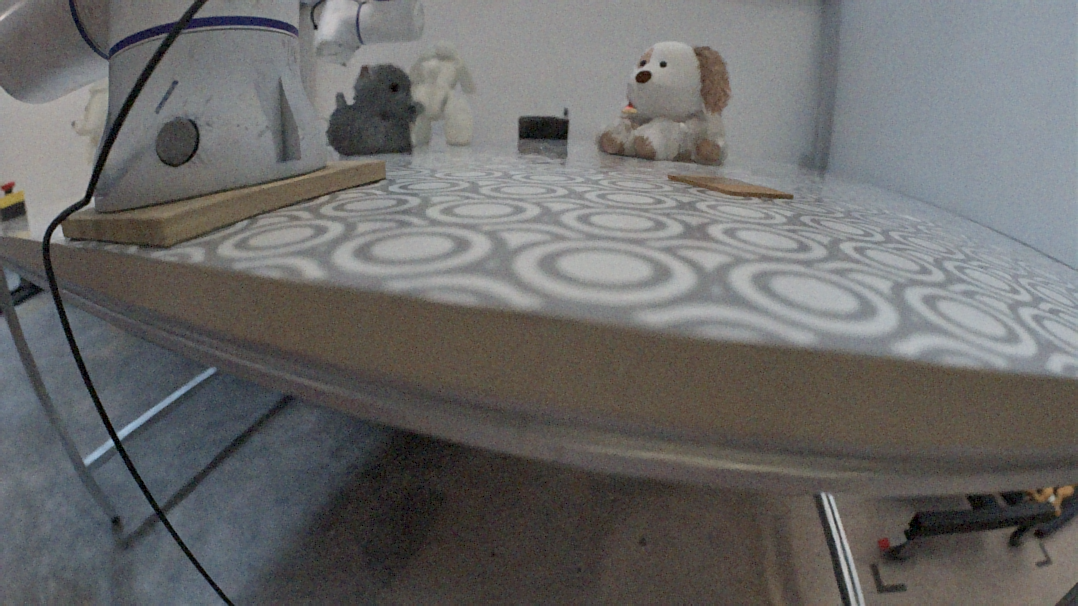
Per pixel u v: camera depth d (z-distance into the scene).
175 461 1.030
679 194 0.317
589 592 0.845
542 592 0.843
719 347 0.105
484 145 0.841
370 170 0.328
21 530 0.532
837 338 0.103
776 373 0.103
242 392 1.423
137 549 0.702
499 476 1.182
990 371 0.086
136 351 1.578
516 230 0.191
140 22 0.153
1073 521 0.664
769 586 0.822
